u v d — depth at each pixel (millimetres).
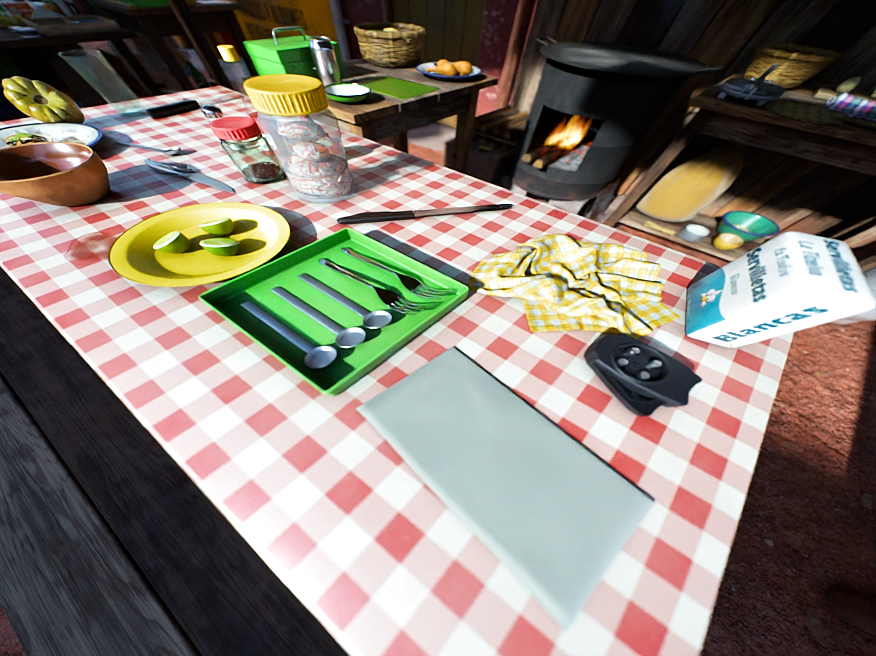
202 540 425
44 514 435
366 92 732
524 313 350
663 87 1012
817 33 1016
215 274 344
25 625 367
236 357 298
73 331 307
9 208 429
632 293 364
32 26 1190
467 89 902
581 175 1342
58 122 562
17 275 351
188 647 362
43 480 461
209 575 402
